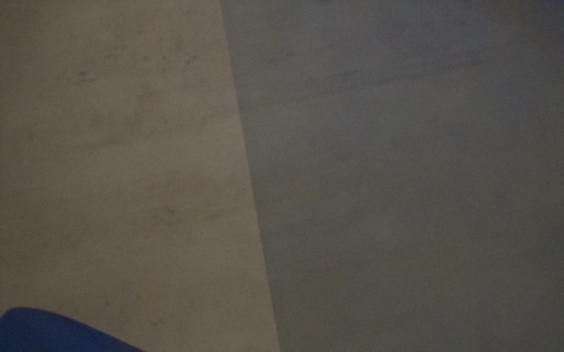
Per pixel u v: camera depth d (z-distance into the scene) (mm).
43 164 1039
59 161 1039
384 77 1047
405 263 928
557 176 958
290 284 930
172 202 995
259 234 963
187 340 912
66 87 1091
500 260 918
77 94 1084
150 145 1036
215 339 909
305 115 1032
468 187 963
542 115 997
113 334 924
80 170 1029
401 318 899
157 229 980
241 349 901
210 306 928
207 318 922
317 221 963
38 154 1047
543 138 983
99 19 1140
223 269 947
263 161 1008
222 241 964
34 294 957
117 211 997
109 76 1092
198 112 1051
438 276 917
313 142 1013
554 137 982
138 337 920
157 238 974
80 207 1005
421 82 1037
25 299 955
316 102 1040
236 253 955
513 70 1031
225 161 1014
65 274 965
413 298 908
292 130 1024
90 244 980
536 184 956
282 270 939
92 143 1046
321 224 961
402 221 952
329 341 895
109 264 965
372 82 1045
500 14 1073
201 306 929
